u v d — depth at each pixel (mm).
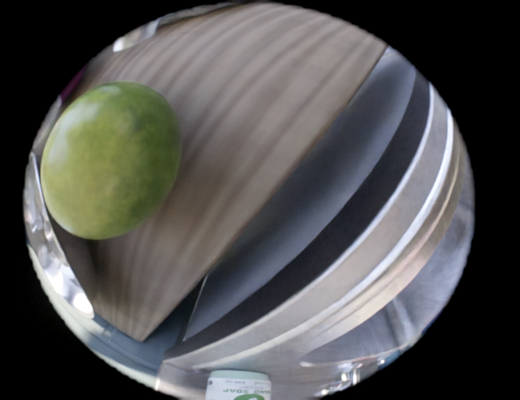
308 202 151
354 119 162
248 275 158
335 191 122
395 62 100
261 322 81
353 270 69
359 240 65
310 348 90
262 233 203
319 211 126
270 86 66
